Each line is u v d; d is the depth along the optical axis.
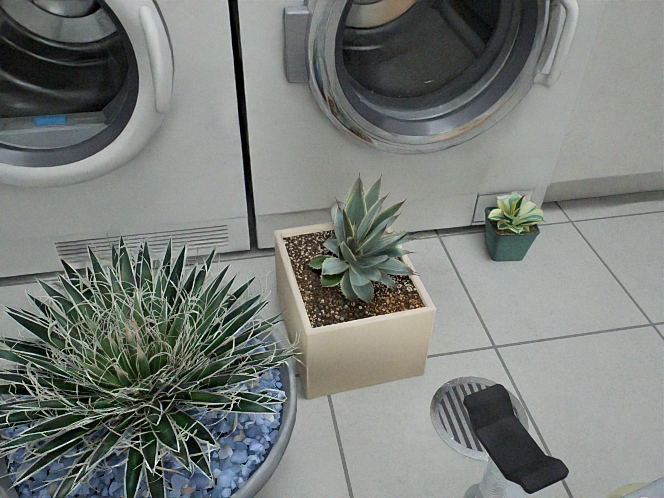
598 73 1.096
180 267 0.780
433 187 1.177
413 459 0.882
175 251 1.161
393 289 0.932
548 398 0.967
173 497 0.674
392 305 0.910
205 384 0.693
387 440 0.904
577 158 1.217
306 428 0.917
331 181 1.121
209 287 0.769
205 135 1.011
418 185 1.167
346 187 1.137
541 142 1.157
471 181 1.186
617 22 1.037
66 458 0.708
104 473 0.700
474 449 0.894
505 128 1.119
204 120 0.993
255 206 1.125
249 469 0.701
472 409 0.524
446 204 1.215
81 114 1.008
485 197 1.223
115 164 0.962
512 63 1.002
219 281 0.765
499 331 1.072
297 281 0.948
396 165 1.126
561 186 1.340
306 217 1.168
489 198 1.226
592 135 1.186
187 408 0.689
